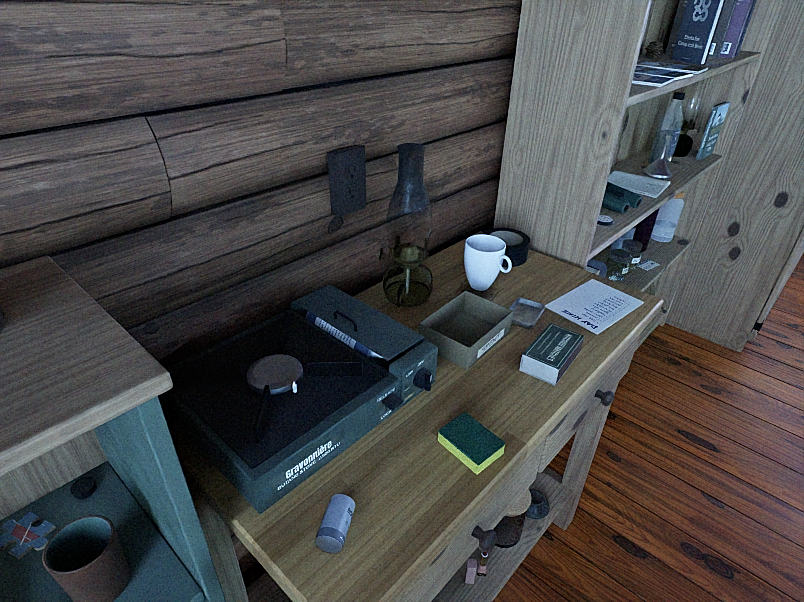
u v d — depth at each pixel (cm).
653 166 173.2
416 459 71.8
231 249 82.4
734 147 195.6
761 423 188.7
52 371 44.0
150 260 73.7
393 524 63.3
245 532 62.1
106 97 62.2
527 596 134.3
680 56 152.1
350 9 83.0
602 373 92.3
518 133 120.7
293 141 83.7
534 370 86.6
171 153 70.2
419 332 91.9
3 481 67.5
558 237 124.4
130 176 66.9
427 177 113.6
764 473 169.6
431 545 61.1
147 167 68.0
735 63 155.5
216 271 81.9
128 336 48.4
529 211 127.1
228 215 81.7
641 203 152.4
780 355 223.3
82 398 41.4
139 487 64.8
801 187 186.4
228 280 85.4
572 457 136.4
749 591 136.7
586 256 121.5
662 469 170.4
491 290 110.5
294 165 86.4
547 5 104.8
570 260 124.6
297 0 76.1
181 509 53.3
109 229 69.1
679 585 137.7
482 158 127.5
